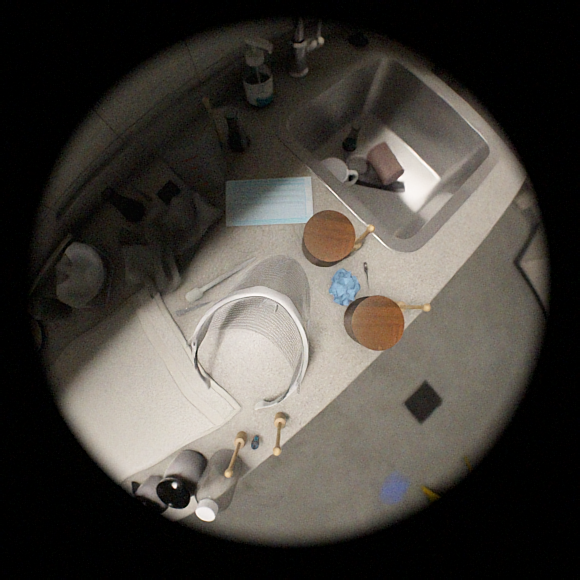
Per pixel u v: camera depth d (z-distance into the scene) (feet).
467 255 1.451
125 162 1.397
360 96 1.973
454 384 4.241
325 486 4.054
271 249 1.461
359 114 2.254
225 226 1.478
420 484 4.021
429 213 1.659
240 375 1.381
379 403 4.222
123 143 1.338
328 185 1.496
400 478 4.049
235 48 1.323
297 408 1.359
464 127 1.621
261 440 1.339
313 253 1.248
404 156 2.219
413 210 2.157
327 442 4.152
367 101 2.119
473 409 4.177
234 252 1.460
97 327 1.396
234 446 1.335
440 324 4.369
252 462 1.324
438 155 2.023
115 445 1.318
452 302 4.412
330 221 1.266
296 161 1.523
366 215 1.473
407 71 1.631
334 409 4.218
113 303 1.430
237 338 1.404
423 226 1.467
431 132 1.908
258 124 1.556
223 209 1.490
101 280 1.288
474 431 4.123
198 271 1.449
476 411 4.171
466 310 4.393
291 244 1.464
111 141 1.261
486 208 1.486
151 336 1.395
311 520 3.967
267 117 1.562
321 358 1.389
